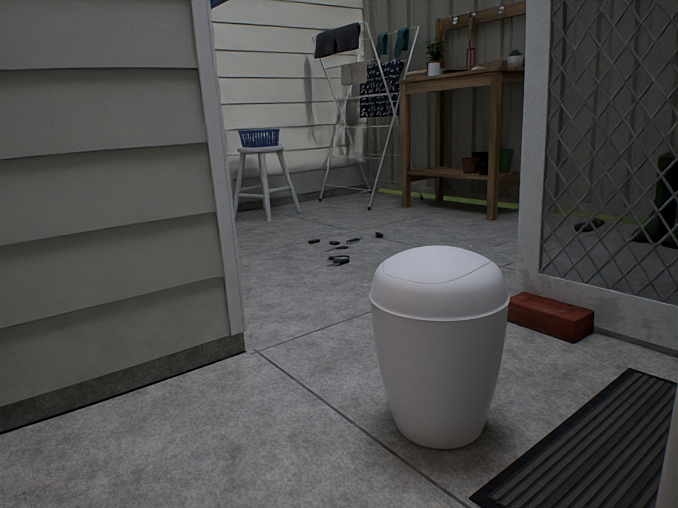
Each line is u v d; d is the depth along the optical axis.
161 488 0.847
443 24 3.157
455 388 0.839
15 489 0.847
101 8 1.000
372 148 3.990
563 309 1.359
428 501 0.789
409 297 0.815
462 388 0.841
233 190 3.402
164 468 0.898
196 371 1.245
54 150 0.990
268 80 3.425
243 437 0.975
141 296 1.153
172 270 1.178
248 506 0.798
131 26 1.039
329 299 1.682
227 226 1.233
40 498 0.825
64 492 0.840
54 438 0.996
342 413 1.034
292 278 1.929
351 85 3.705
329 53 3.284
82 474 0.886
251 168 3.453
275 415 1.041
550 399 1.045
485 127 3.113
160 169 1.127
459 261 0.846
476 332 0.810
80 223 1.043
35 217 0.992
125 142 1.068
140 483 0.861
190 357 1.251
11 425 1.029
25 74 0.943
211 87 1.151
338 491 0.821
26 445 0.973
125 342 1.144
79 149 1.017
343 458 0.899
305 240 2.531
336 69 3.733
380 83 3.474
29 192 0.981
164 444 0.967
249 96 3.355
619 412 0.967
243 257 2.272
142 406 1.103
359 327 1.445
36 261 1.011
